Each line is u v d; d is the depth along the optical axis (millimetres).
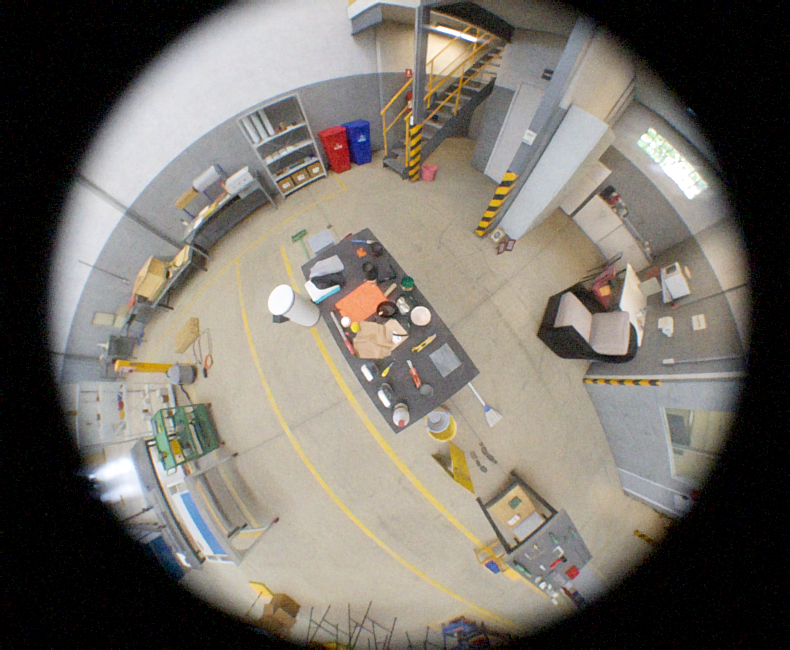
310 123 1853
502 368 1669
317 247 1710
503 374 1647
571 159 778
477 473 1288
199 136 834
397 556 862
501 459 1323
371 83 1595
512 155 2059
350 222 2317
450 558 815
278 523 941
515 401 1541
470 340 1776
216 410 1422
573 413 1407
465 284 1984
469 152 3267
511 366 1671
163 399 1140
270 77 796
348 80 1399
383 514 1129
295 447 1382
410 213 2360
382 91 1763
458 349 1024
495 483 1219
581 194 2005
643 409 649
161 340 1690
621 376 985
